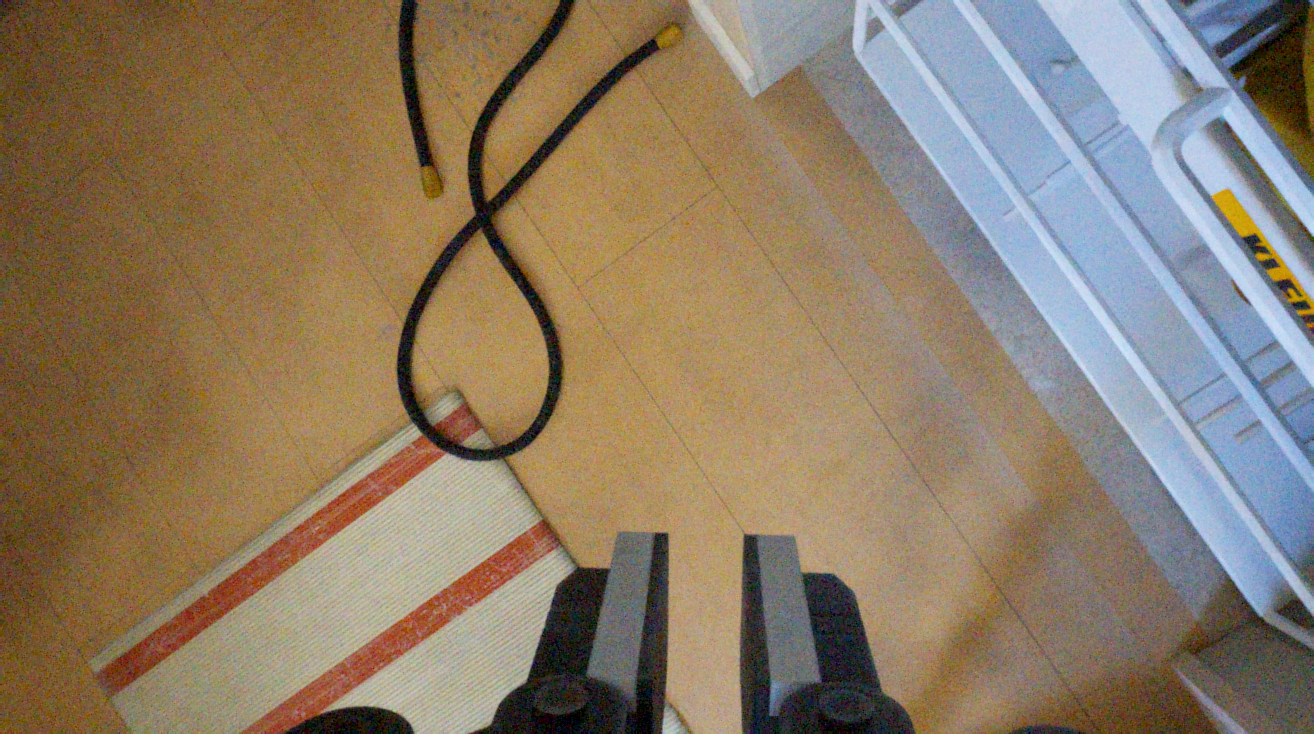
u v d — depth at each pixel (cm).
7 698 122.9
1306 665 86.8
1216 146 42.0
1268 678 88.7
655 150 108.6
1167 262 58.8
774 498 107.3
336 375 115.1
